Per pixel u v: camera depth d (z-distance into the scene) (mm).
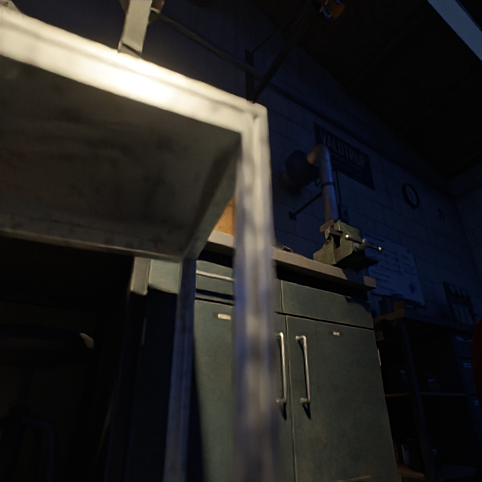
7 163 568
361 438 1117
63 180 611
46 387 1355
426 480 1598
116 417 755
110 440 735
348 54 3719
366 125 3982
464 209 4635
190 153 555
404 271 3262
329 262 1347
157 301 883
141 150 546
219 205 622
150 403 785
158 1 744
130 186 630
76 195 652
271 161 2701
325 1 1955
